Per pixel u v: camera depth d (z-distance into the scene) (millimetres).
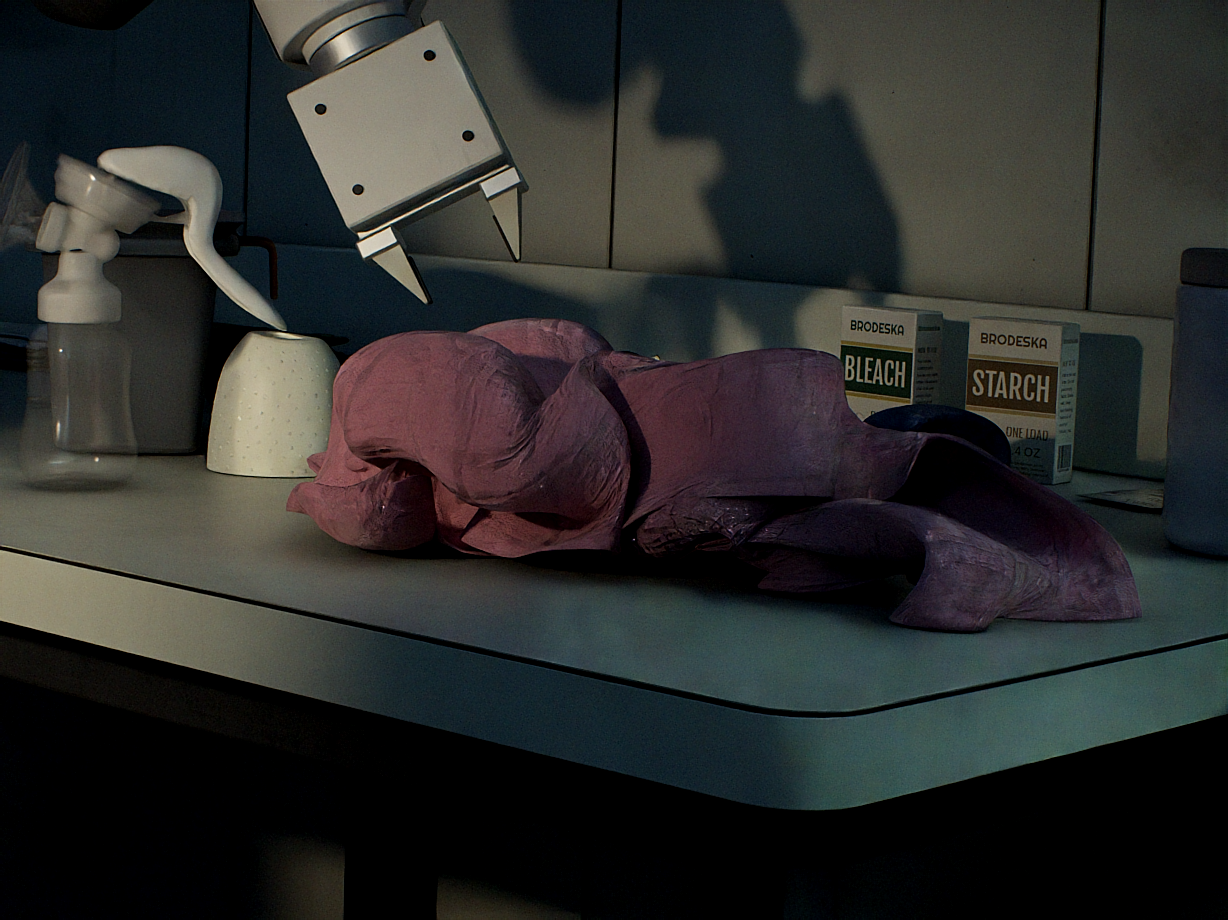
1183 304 1377
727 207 1935
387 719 1198
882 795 998
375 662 1114
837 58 1855
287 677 1153
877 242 1849
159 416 1632
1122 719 1109
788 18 1880
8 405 1902
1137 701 1115
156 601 1208
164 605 1205
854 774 985
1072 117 1731
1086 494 1583
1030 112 1753
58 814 2558
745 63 1910
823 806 981
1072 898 1793
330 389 1564
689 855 1086
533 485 1227
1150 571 1325
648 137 1978
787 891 1051
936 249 1816
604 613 1157
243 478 1551
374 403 1265
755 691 1006
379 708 1115
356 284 2173
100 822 2514
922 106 1811
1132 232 1710
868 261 1855
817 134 1873
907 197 1827
